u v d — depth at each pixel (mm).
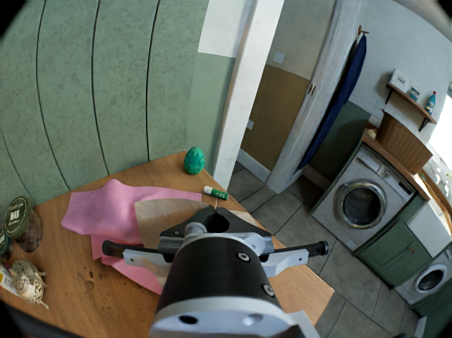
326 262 1099
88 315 100
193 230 104
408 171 710
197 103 369
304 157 1470
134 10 140
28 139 116
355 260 1132
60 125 163
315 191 1794
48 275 102
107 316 114
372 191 951
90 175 256
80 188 245
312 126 1158
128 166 319
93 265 160
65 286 110
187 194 314
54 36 72
